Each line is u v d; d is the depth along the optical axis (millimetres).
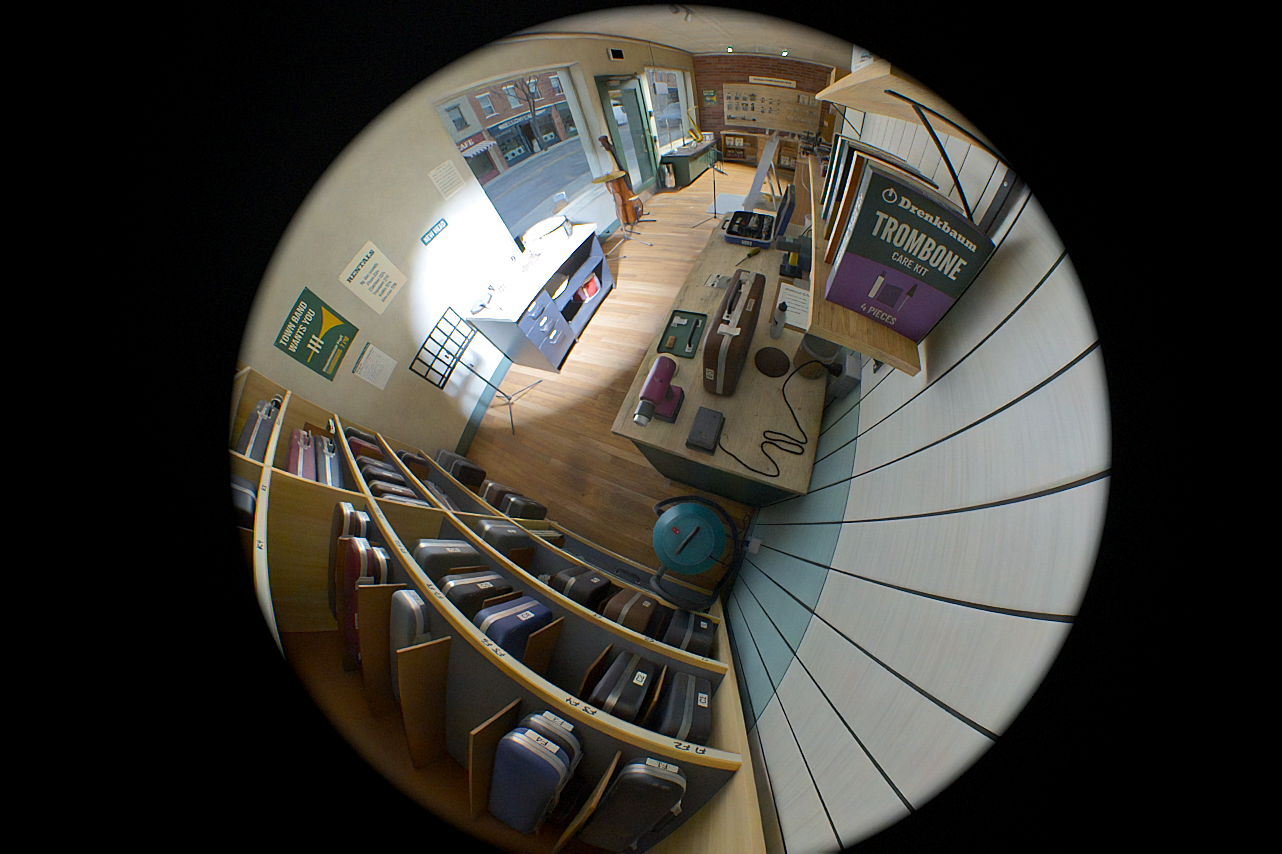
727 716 352
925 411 268
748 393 822
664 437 813
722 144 3058
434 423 1532
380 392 1019
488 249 1386
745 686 496
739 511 1529
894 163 148
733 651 748
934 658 110
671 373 649
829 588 392
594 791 161
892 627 195
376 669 193
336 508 304
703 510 1211
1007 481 106
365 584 262
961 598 118
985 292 128
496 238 1394
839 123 1369
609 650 559
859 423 499
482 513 1171
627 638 581
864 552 333
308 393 493
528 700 258
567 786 182
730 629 932
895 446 336
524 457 1830
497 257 1503
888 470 341
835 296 297
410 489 796
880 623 219
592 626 600
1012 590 64
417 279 983
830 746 143
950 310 206
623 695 365
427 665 230
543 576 1007
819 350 796
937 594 153
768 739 259
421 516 656
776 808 102
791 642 423
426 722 175
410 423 1317
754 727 325
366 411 942
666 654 557
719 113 2459
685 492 1607
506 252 1554
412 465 1173
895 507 293
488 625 407
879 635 208
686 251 2338
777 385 818
